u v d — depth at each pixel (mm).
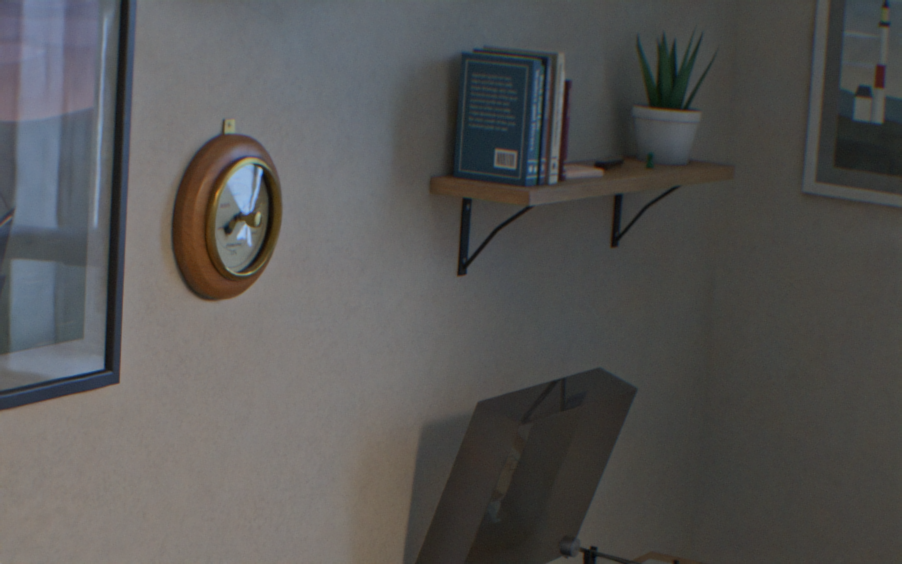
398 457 3677
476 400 3855
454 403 3794
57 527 2983
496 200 3525
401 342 3613
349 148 3376
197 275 3088
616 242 4173
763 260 4532
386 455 3644
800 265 4489
